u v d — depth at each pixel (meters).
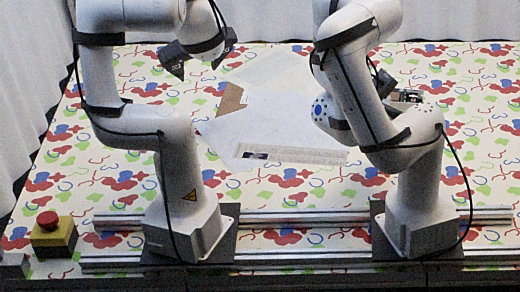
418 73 1.989
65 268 1.483
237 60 2.020
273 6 2.014
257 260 1.467
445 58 2.043
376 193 1.653
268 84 1.932
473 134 1.807
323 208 1.570
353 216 1.555
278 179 1.680
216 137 1.782
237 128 1.804
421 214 1.437
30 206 1.606
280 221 1.556
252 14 2.038
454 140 1.790
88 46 1.234
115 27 1.232
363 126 1.236
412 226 1.415
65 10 1.965
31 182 1.660
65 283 1.474
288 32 2.086
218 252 1.467
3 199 1.566
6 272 1.448
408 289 2.584
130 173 1.687
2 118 1.577
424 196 1.414
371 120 1.225
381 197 1.644
